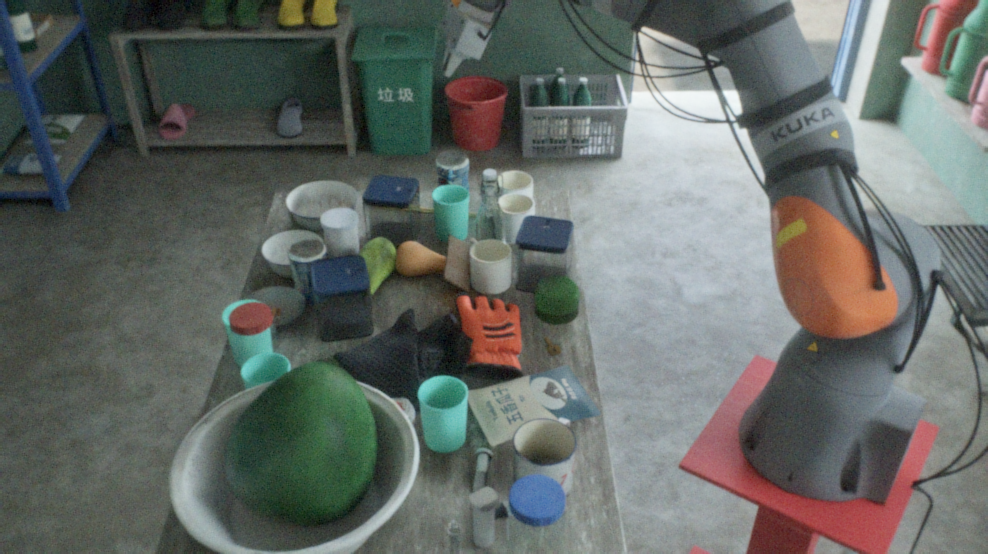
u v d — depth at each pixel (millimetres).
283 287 1721
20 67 3040
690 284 3021
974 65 3086
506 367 1535
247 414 1246
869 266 1226
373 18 3674
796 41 1280
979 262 2507
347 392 1265
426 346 1609
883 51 3801
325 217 1823
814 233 1248
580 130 3634
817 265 1237
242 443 1225
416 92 3535
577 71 3827
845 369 1361
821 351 1387
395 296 1755
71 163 3456
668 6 1400
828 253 1235
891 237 1245
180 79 3813
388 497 1300
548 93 3857
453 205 1840
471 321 1608
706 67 1408
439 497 1364
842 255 1230
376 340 1635
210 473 1320
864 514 1418
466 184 1993
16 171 3355
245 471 1221
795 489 1444
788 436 1431
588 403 1499
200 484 1290
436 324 1669
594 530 1316
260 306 1485
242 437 1228
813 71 1294
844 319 1237
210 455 1328
